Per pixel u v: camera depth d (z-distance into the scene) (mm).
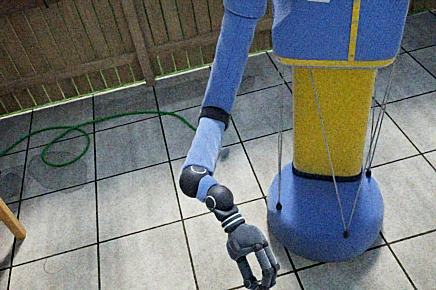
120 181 2472
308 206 1946
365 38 1231
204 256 2040
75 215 2335
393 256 1908
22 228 2260
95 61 2938
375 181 2012
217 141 1331
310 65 1340
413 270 1849
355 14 1190
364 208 1897
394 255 1911
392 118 2537
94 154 2671
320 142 1880
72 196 2439
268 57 3180
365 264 1899
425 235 1960
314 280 1878
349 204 1923
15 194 2514
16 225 2197
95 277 2040
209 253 2048
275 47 1349
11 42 2735
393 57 1271
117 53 2956
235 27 1311
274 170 2371
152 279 1990
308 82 1674
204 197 1098
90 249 2160
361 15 1194
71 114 3006
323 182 2033
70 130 2847
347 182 2014
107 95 3113
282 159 2422
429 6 3301
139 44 2873
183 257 2052
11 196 2506
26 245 2233
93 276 2045
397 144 2384
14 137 2907
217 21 2969
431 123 2464
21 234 2248
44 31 2736
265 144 2527
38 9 2636
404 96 2662
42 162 2684
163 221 2223
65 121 2957
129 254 2106
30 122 3005
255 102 2821
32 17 2660
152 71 3040
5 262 2174
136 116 2888
